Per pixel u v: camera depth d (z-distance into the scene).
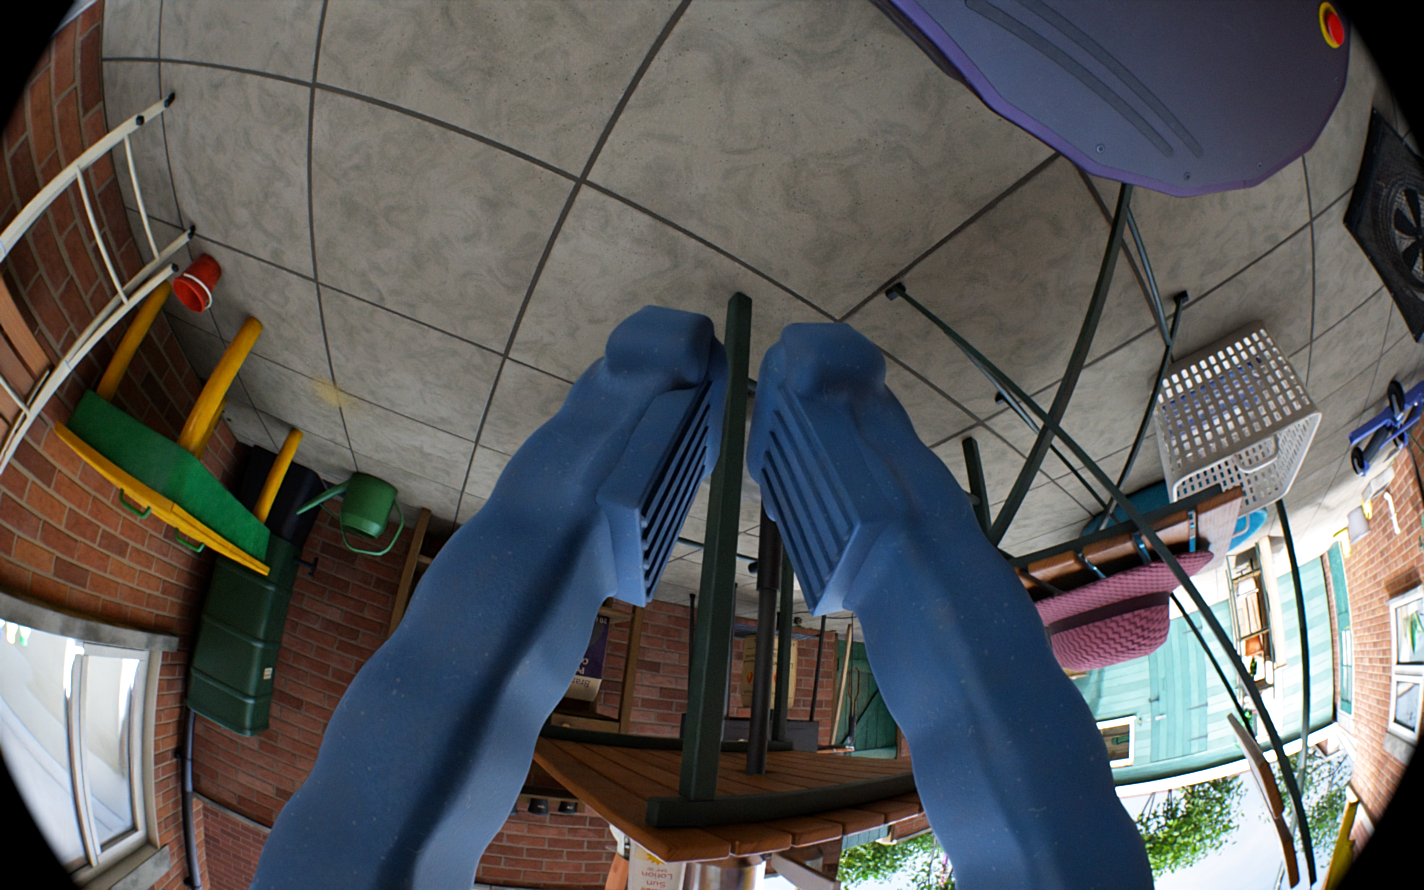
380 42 0.356
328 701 1.599
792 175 0.542
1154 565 0.314
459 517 1.888
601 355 0.894
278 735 1.358
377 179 0.544
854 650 3.519
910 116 0.443
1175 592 2.565
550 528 0.054
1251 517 0.956
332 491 1.558
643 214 0.617
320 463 1.588
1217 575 2.201
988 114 0.413
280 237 0.616
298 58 0.334
